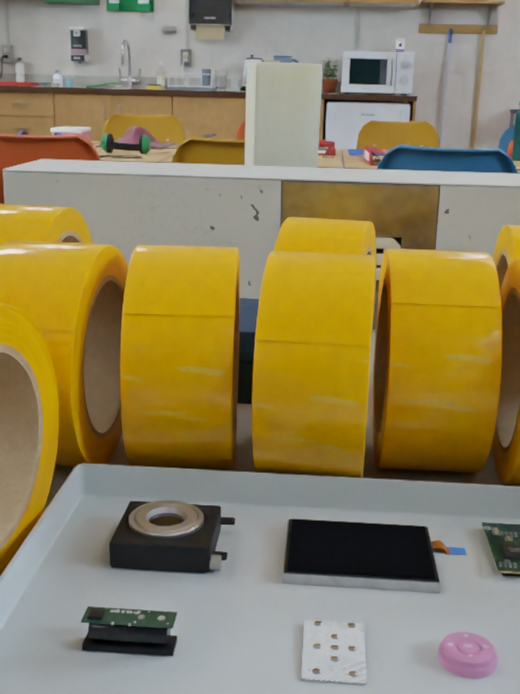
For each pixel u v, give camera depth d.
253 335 0.538
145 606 0.333
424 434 0.415
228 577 0.354
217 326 0.399
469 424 0.410
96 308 0.481
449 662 0.300
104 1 6.370
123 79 6.447
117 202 0.706
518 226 0.532
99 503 0.413
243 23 6.341
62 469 0.453
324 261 0.416
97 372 0.489
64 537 0.382
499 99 6.353
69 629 0.318
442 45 6.282
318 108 0.879
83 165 0.751
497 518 0.408
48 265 0.416
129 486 0.417
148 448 0.416
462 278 0.418
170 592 0.343
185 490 0.416
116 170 0.716
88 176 0.702
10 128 6.081
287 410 0.391
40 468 0.370
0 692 0.285
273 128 0.879
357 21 6.267
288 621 0.326
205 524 0.370
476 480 0.452
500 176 0.745
